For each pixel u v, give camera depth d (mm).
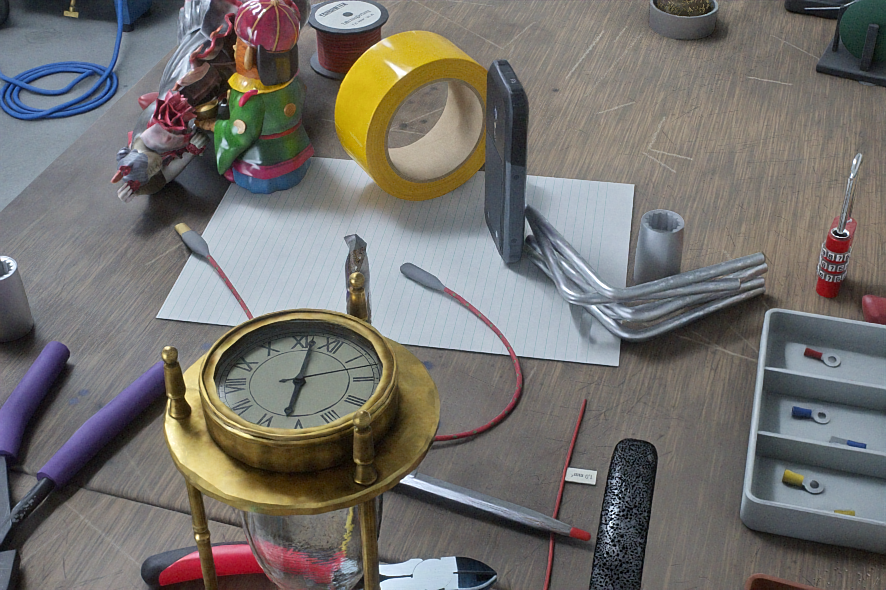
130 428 732
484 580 622
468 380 765
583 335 796
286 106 894
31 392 735
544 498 687
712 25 1137
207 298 828
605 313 795
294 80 906
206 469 387
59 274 852
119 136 999
